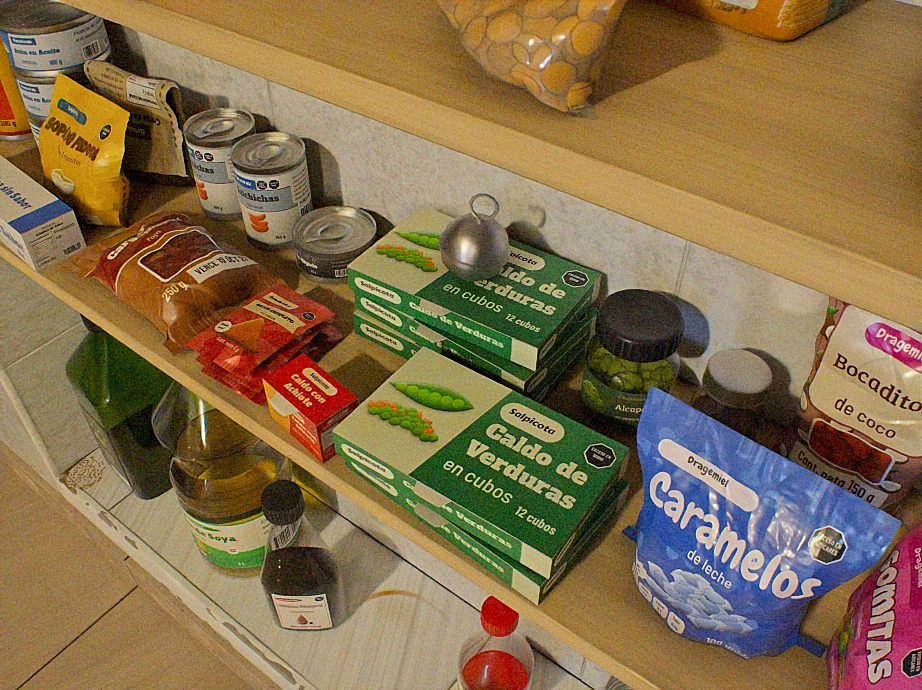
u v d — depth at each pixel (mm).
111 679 963
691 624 366
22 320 903
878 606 328
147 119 634
